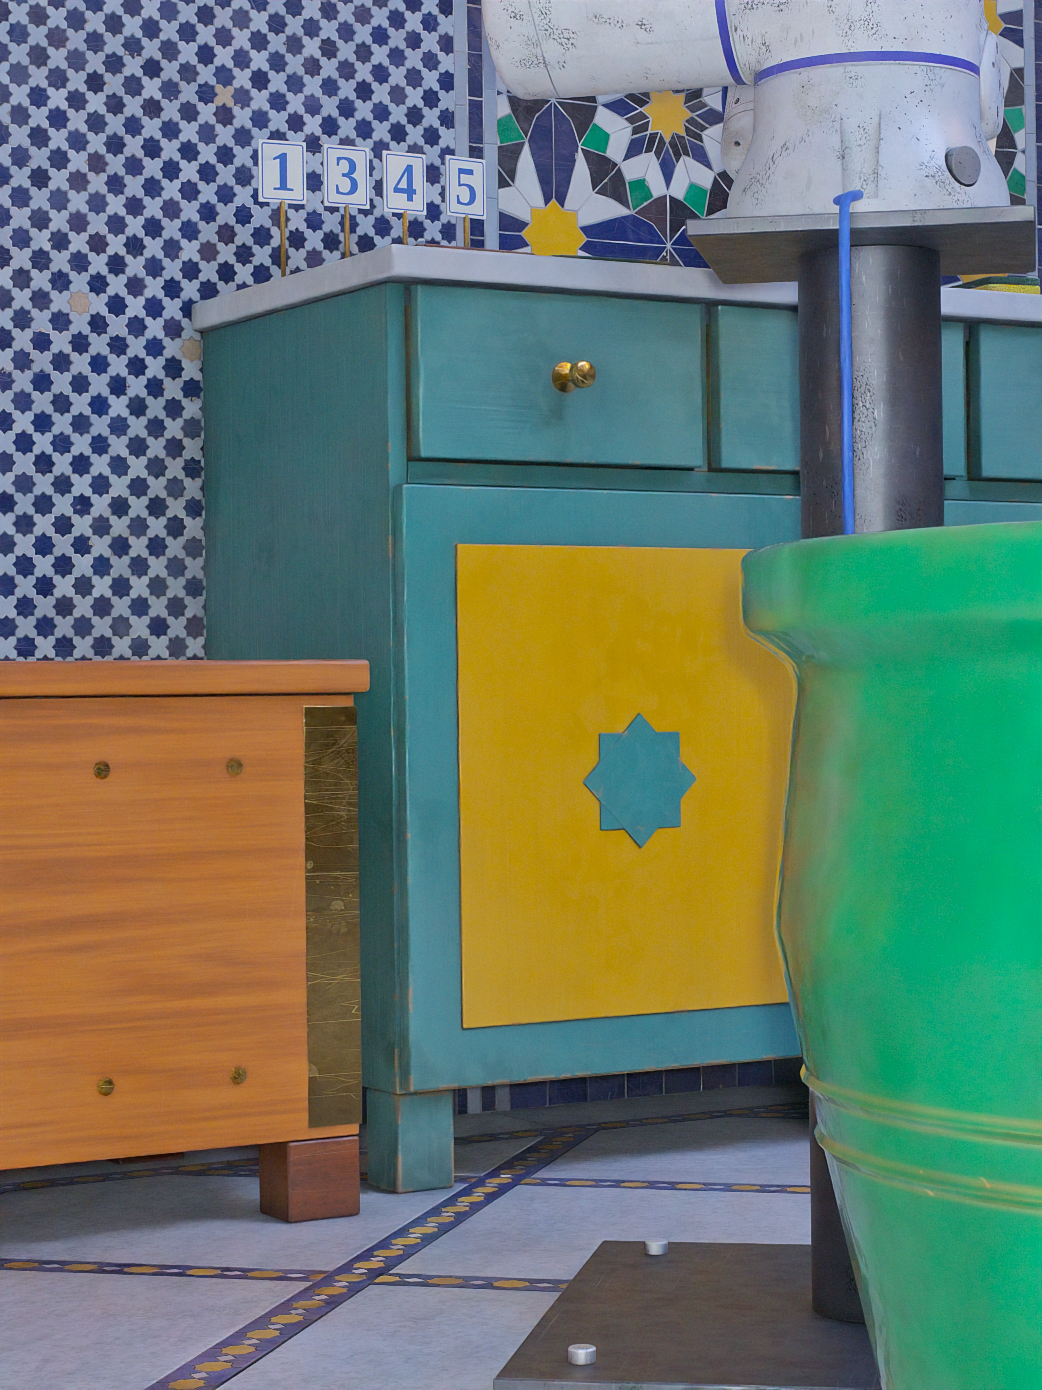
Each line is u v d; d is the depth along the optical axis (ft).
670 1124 9.832
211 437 9.579
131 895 7.817
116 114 9.489
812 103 6.444
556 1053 8.710
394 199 9.758
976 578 3.872
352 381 8.703
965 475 9.624
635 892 8.850
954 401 9.524
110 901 7.785
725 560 9.036
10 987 7.638
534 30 6.656
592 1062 8.775
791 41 6.482
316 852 8.099
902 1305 4.259
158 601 9.544
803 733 4.398
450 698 8.537
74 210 9.409
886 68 6.401
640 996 8.854
